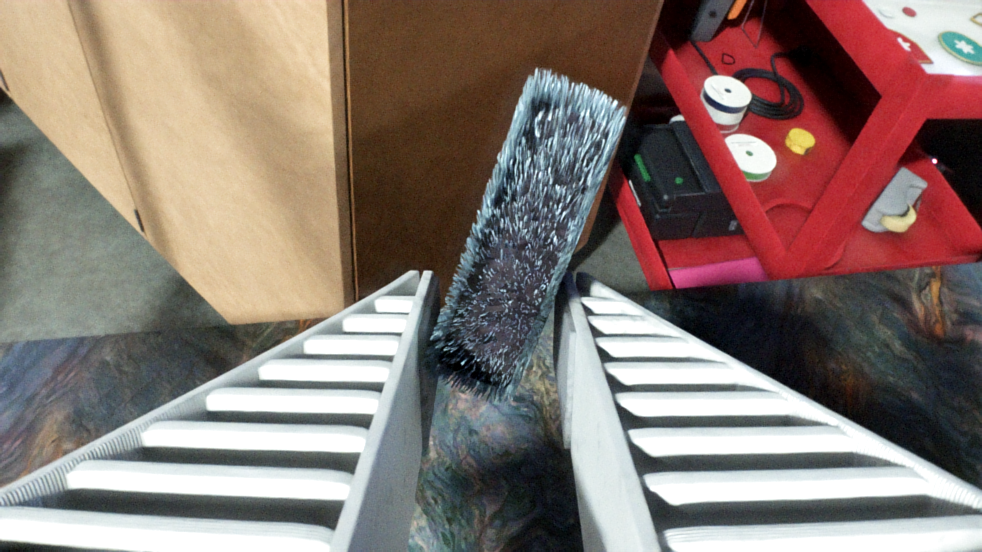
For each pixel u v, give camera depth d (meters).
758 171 1.151
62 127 1.375
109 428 0.451
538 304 0.105
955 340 0.574
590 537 0.083
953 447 0.512
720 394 0.081
